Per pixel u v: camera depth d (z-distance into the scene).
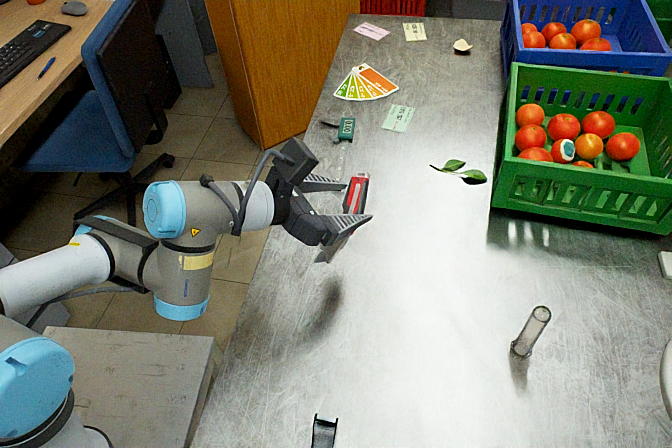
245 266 1.934
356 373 0.704
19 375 0.345
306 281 0.810
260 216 0.566
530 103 1.013
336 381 0.698
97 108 1.892
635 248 0.817
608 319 0.737
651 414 0.645
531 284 0.783
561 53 0.980
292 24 2.000
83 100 1.927
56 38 1.695
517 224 0.864
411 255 0.833
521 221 0.867
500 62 1.190
